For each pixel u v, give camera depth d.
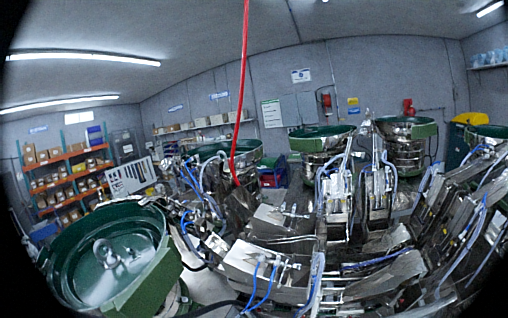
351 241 0.782
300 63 2.708
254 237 0.579
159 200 0.535
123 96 3.224
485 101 0.948
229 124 3.415
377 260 0.348
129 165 1.634
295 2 1.353
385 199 0.525
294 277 0.441
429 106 1.953
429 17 1.079
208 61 2.832
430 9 0.899
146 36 1.323
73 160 2.104
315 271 0.279
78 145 1.919
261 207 0.642
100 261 0.192
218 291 0.409
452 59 1.490
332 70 2.485
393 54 2.070
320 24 1.898
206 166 0.667
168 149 4.005
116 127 3.689
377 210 0.512
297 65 2.733
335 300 0.794
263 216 0.591
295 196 1.159
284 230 0.539
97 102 2.710
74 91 1.496
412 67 1.968
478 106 1.177
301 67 2.717
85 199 2.213
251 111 3.191
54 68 0.653
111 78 1.921
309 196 1.118
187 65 2.738
